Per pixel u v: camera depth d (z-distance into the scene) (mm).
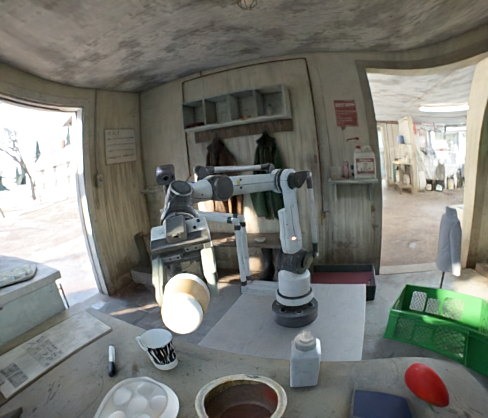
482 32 1656
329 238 2542
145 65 2034
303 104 2343
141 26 1281
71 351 566
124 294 2524
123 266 2750
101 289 2491
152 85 2746
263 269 2614
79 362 532
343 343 674
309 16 1392
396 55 1867
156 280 376
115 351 601
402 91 3389
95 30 1220
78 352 570
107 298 2421
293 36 1789
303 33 1713
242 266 912
